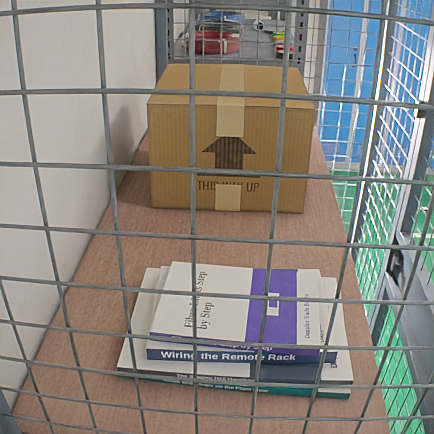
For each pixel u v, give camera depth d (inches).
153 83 55.69
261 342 15.12
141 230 35.78
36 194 25.49
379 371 15.54
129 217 37.30
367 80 147.39
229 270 27.94
